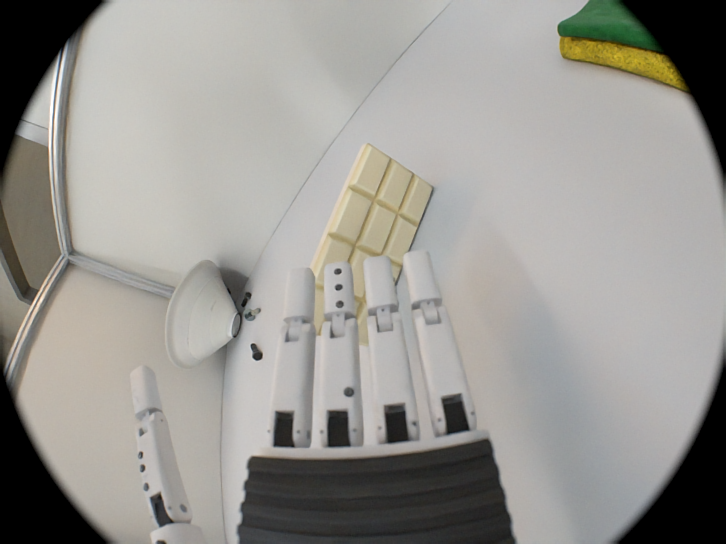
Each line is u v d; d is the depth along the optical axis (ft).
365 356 0.753
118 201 1.596
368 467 0.194
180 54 1.027
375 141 1.169
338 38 1.198
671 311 0.215
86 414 1.221
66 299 1.560
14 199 3.417
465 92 0.743
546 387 0.350
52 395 1.061
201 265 1.980
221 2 0.872
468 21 0.850
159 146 1.416
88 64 0.789
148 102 1.169
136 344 1.915
